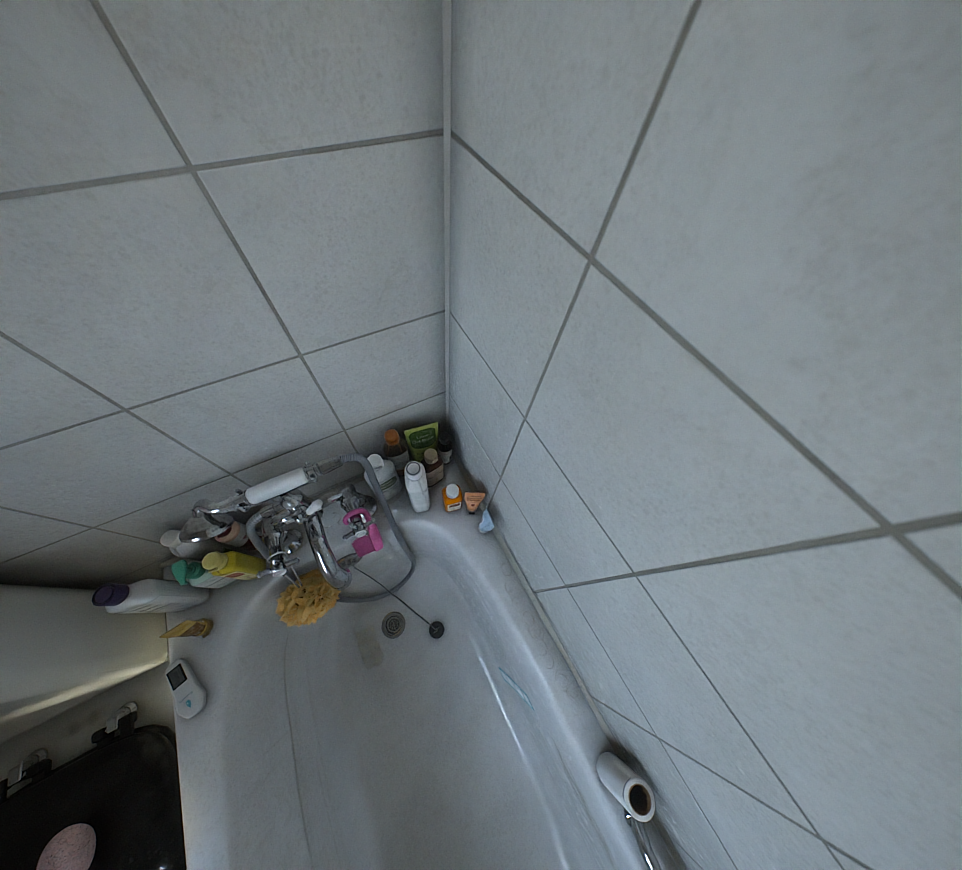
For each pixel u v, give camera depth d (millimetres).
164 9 187
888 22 91
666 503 238
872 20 93
